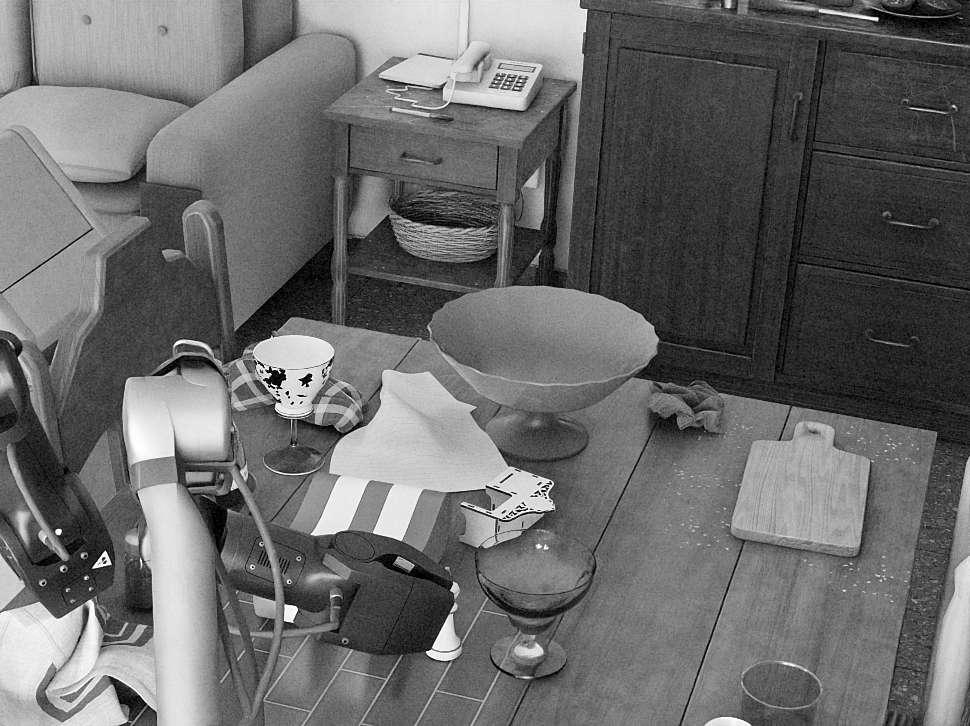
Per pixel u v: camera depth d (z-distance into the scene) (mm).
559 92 4040
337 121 3844
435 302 4342
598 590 1901
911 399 3781
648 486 2099
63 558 1528
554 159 4159
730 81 3598
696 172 3696
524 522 1987
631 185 3749
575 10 4106
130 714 1673
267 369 2019
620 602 1883
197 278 2217
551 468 2125
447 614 1635
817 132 3604
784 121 3598
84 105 3788
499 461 2131
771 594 1911
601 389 2057
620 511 2046
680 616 1865
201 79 4002
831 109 3573
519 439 2156
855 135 3580
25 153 2753
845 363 3783
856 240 3667
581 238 3827
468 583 1900
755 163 3652
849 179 3620
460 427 2195
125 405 1336
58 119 3732
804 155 3635
